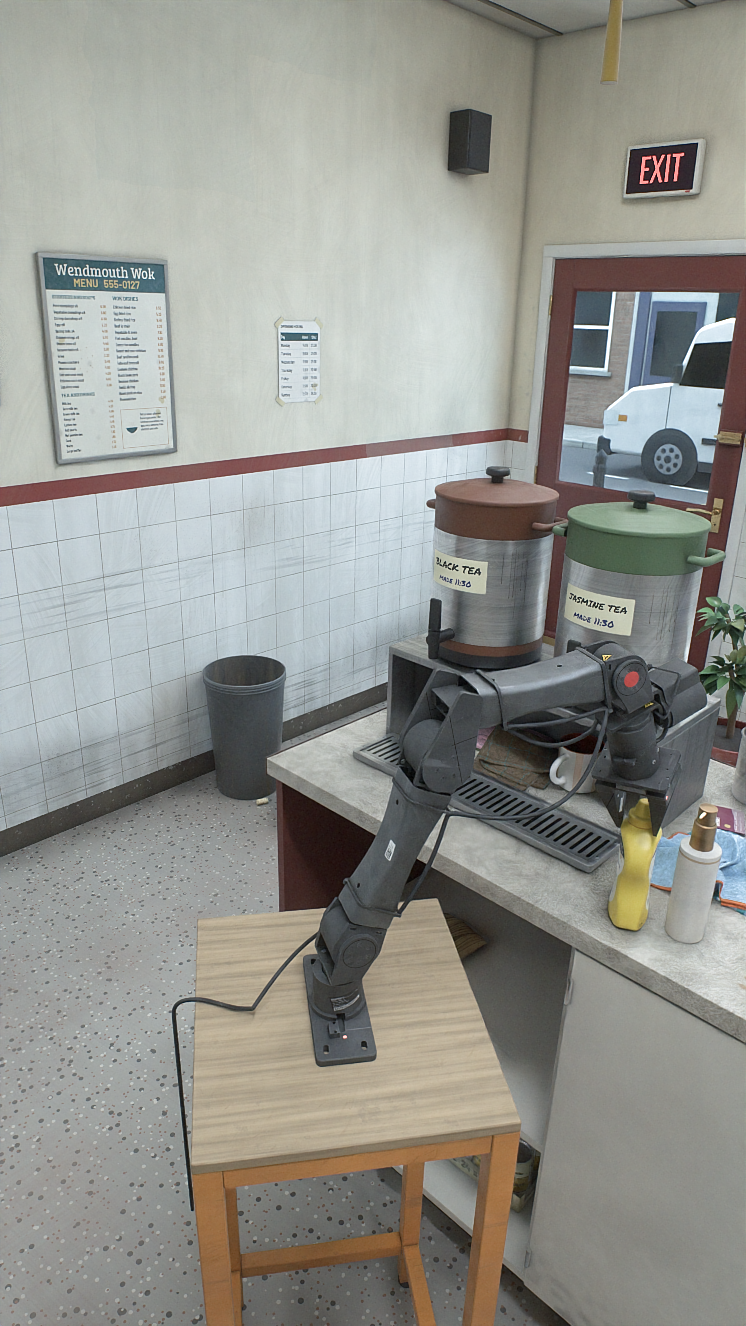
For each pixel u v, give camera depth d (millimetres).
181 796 3351
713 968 1155
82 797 3118
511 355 4197
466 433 4115
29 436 2612
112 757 3165
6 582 2689
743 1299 1184
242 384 3119
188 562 3169
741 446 3552
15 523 2657
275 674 3383
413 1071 1020
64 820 3089
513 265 4019
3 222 2383
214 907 2726
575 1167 1361
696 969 1153
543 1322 1589
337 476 3587
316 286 3233
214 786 3429
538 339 4074
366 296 3425
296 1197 1819
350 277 3339
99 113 2483
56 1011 2295
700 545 1337
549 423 4168
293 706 3782
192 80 2655
